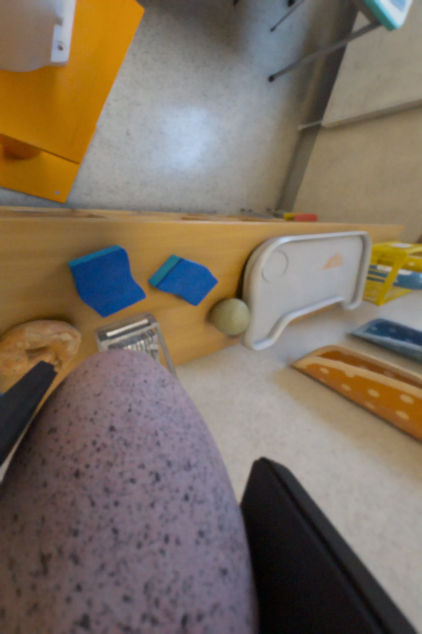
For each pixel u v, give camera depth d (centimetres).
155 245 26.7
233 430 27.9
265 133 135.0
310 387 35.6
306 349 45.6
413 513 20.9
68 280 23.0
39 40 24.2
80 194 96.9
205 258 31.5
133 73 90.4
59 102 30.7
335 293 50.6
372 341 48.1
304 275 42.5
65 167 89.4
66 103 31.1
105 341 24.6
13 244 19.4
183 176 118.2
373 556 18.1
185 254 29.5
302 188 152.2
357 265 53.8
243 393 33.7
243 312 32.1
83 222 21.7
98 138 92.6
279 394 33.9
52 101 30.3
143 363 5.6
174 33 92.4
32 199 88.9
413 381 29.6
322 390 35.1
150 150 104.8
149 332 27.2
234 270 35.7
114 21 30.4
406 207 109.7
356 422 29.9
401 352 44.3
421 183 105.2
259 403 32.1
